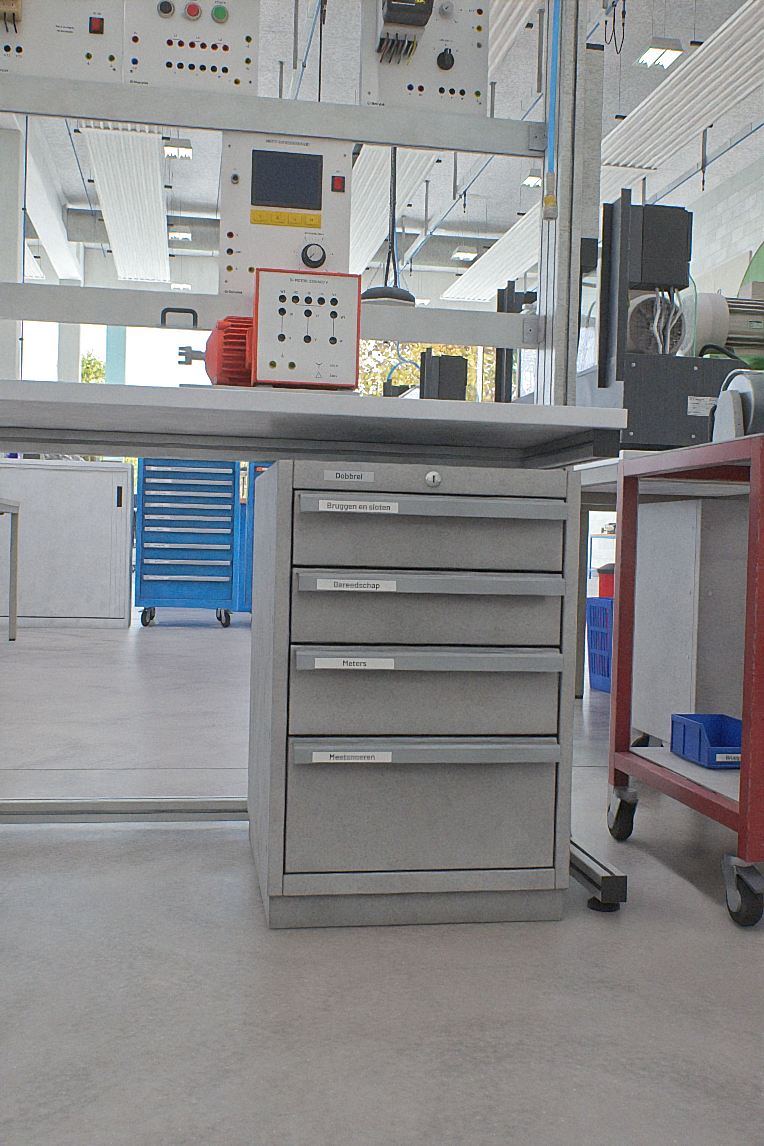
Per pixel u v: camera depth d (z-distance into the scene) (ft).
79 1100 3.680
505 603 5.479
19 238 50.755
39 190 58.987
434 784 5.445
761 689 5.490
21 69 6.409
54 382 5.037
